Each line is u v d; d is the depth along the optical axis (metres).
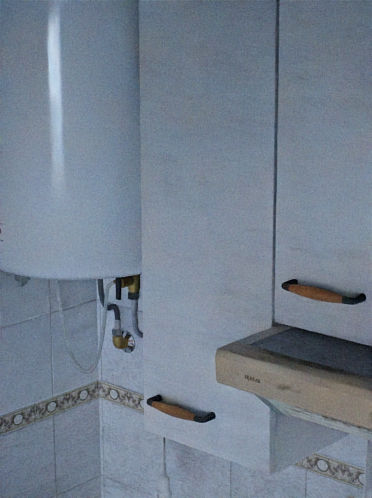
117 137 2.023
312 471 2.343
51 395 2.627
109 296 2.657
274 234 1.850
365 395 1.599
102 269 2.072
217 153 1.894
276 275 1.858
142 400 2.647
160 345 2.068
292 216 1.814
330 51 1.709
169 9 1.906
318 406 1.659
